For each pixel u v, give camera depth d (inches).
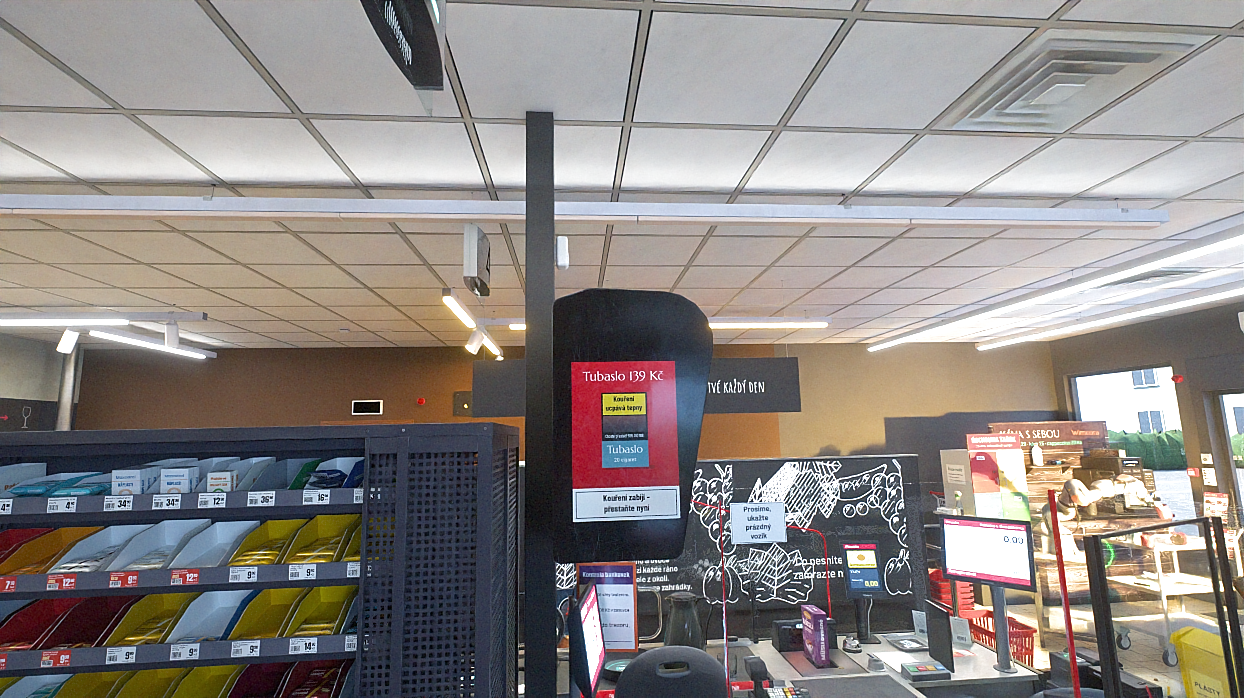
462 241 133.53
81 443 57.75
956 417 298.63
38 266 144.64
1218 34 68.30
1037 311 229.47
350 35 65.19
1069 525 234.91
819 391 294.34
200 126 83.03
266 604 67.65
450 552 59.65
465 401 277.34
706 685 85.21
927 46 69.32
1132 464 245.17
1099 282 160.09
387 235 128.55
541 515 73.05
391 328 233.89
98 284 161.70
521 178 101.95
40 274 151.27
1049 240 142.45
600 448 56.23
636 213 106.30
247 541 65.14
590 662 67.94
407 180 101.71
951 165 100.73
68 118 80.27
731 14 63.44
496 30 64.93
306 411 271.15
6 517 59.11
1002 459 241.44
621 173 100.81
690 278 169.51
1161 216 115.90
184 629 62.27
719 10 62.59
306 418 270.68
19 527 68.21
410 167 96.91
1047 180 107.76
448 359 280.51
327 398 272.86
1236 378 222.15
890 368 299.51
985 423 299.52
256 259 143.08
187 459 70.02
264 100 77.12
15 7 59.95
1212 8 64.06
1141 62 73.31
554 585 71.95
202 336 241.69
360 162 94.78
